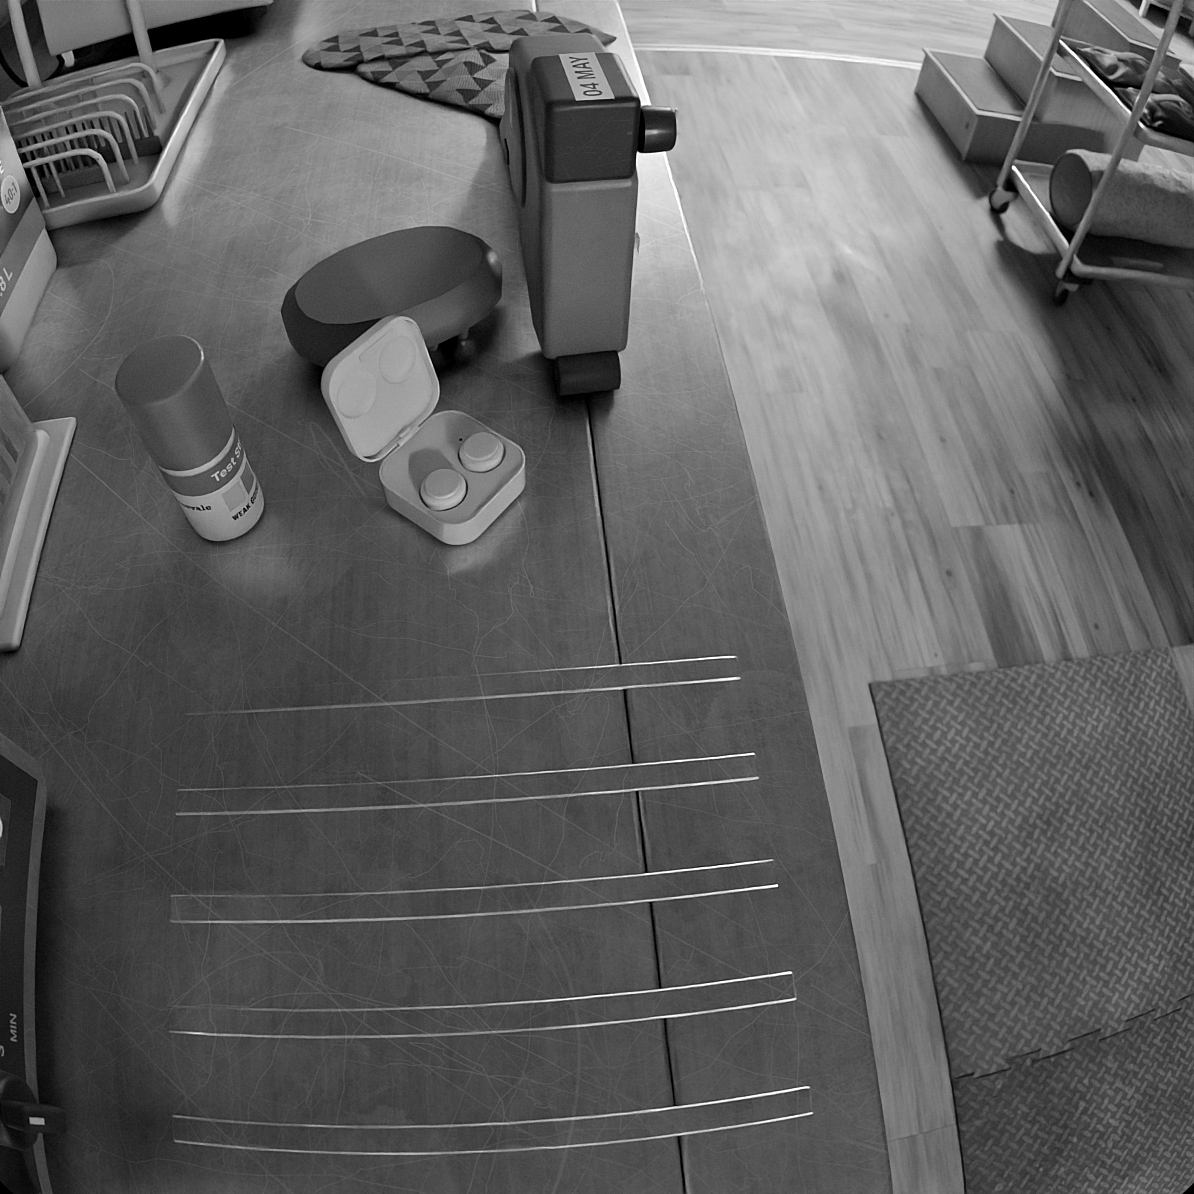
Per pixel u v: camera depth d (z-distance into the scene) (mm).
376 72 554
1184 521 1520
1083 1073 1003
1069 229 1777
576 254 341
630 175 315
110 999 256
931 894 1147
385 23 607
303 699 317
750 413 1594
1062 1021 1046
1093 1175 917
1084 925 1118
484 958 274
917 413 1617
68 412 388
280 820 294
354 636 332
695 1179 238
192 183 487
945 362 1695
